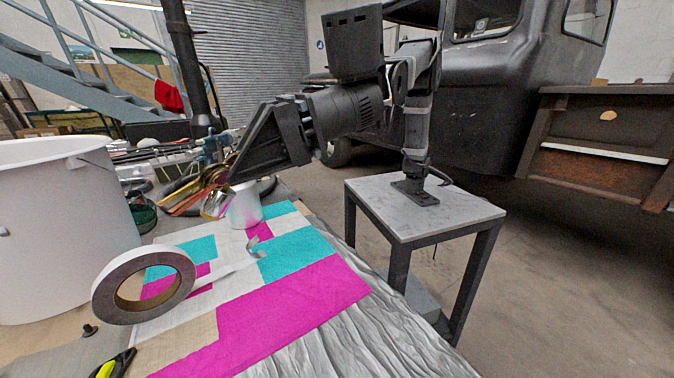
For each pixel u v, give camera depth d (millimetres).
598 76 3166
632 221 1946
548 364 971
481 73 1361
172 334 338
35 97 4470
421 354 308
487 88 1377
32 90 4420
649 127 1071
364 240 1774
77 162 337
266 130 231
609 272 1432
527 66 1240
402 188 775
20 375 294
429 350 313
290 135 222
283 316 361
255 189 576
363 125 277
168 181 905
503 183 2734
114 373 283
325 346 320
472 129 1511
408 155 658
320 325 348
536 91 1397
